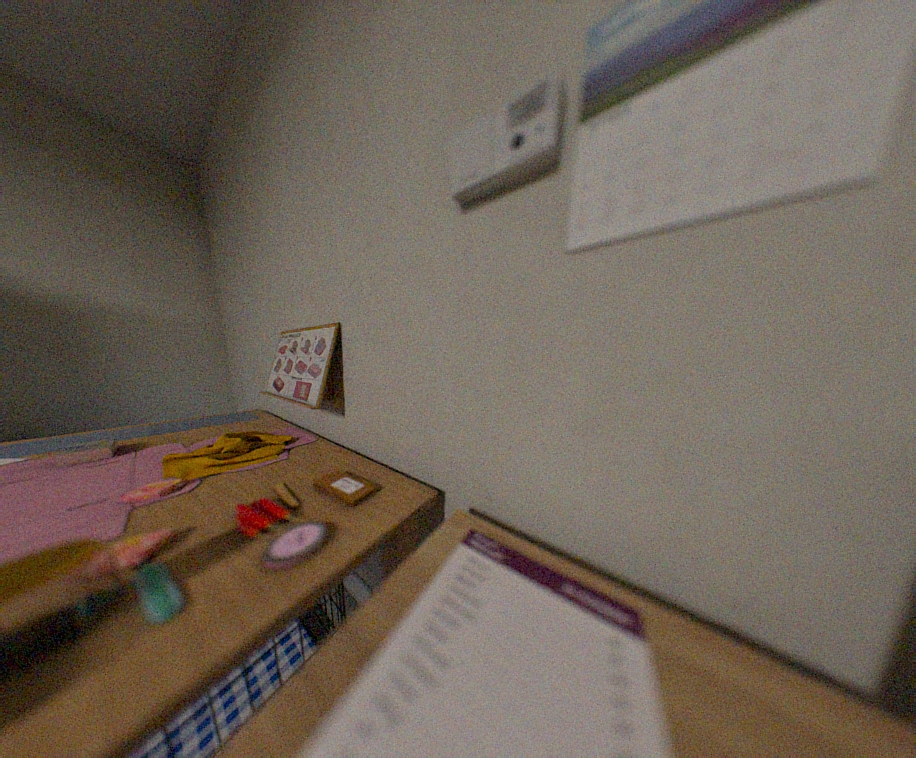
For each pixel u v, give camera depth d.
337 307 0.570
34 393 0.918
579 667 0.177
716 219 0.195
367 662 0.177
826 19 0.153
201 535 0.299
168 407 1.209
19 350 0.885
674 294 0.216
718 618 0.227
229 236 1.029
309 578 0.244
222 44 0.724
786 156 0.169
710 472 0.217
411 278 0.411
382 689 0.163
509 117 0.257
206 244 1.257
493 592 0.233
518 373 0.316
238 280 1.036
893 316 0.155
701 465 0.220
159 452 0.547
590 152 0.235
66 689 0.160
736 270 0.192
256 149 0.733
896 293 0.153
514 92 0.273
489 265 0.320
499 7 0.271
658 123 0.205
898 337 0.155
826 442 0.177
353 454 0.562
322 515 0.342
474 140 0.281
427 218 0.373
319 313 0.629
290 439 0.624
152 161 1.085
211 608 0.213
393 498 0.387
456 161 0.298
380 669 0.173
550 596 0.230
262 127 0.686
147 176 1.078
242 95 0.742
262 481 0.432
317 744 0.139
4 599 0.160
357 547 0.285
